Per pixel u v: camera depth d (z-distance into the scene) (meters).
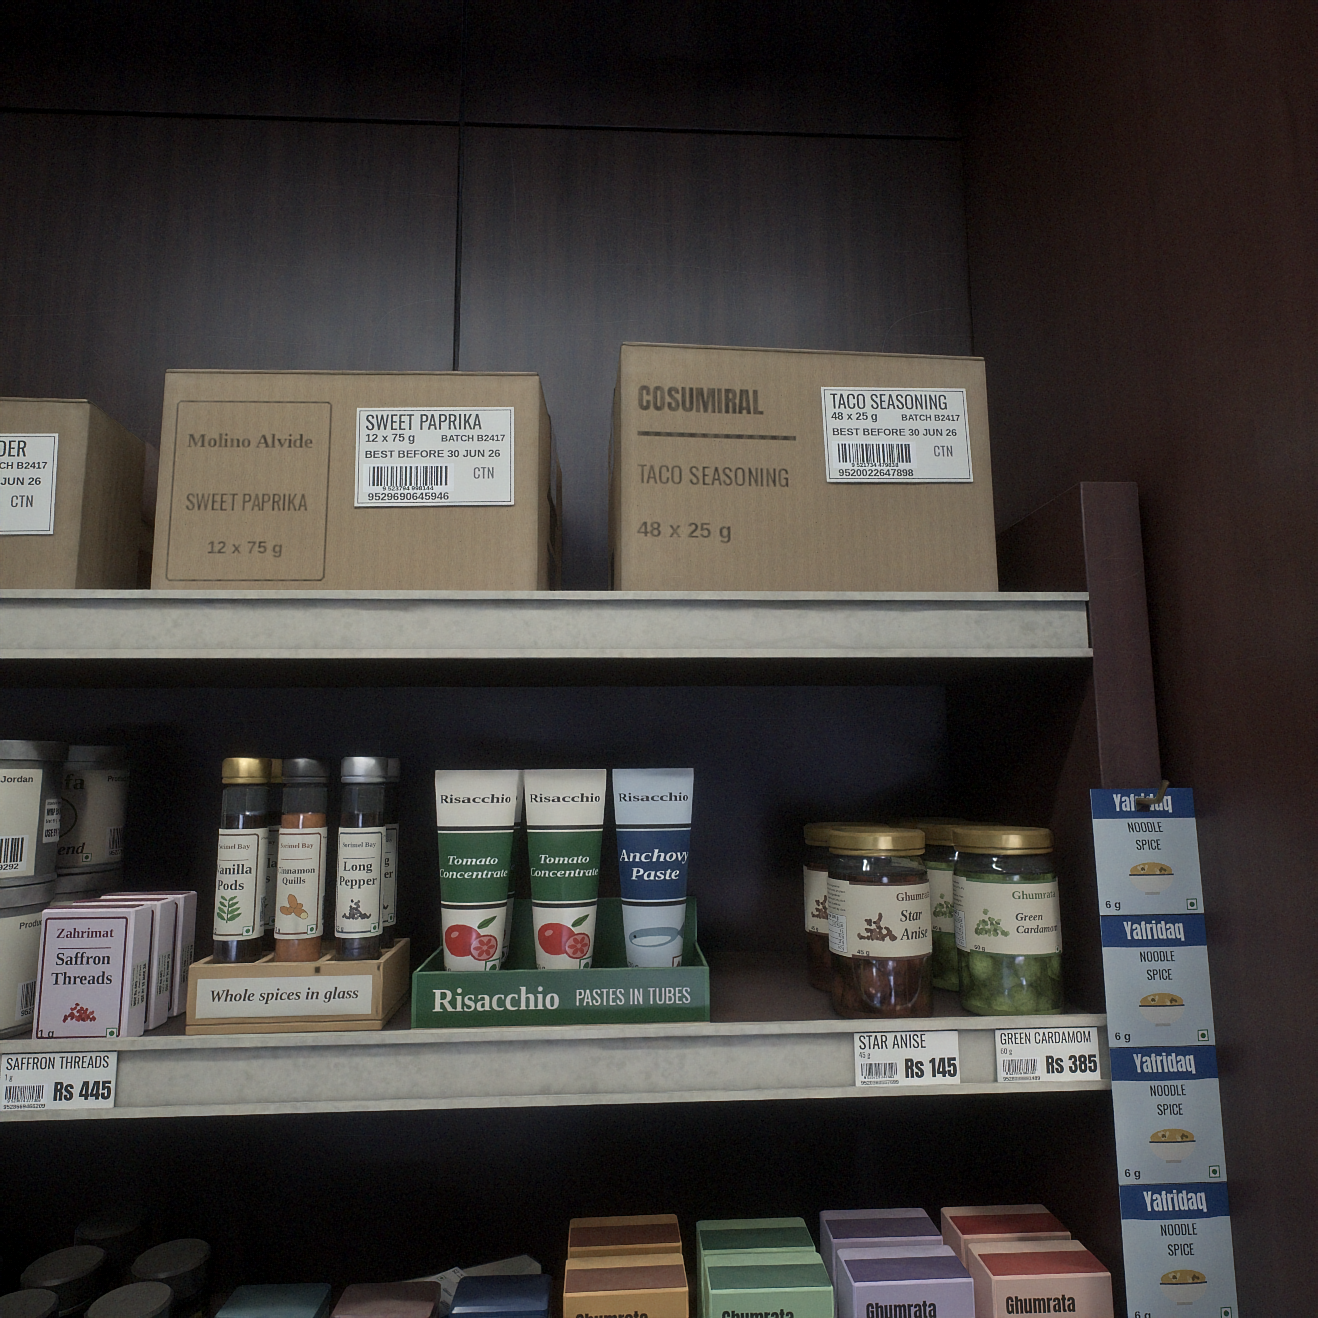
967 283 0.850
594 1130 0.718
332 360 0.806
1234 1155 0.485
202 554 0.548
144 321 0.802
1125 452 0.588
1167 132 0.543
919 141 0.867
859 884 0.532
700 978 0.526
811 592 0.532
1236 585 0.483
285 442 0.560
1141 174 0.570
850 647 0.534
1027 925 0.528
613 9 0.869
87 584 0.557
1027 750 0.626
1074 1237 0.563
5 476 0.548
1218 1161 0.492
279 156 0.830
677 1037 0.498
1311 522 0.431
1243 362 0.478
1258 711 0.467
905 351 0.837
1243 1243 0.479
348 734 0.749
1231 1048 0.488
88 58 0.832
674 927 0.539
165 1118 0.702
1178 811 0.518
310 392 0.564
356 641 0.518
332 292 0.815
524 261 0.829
